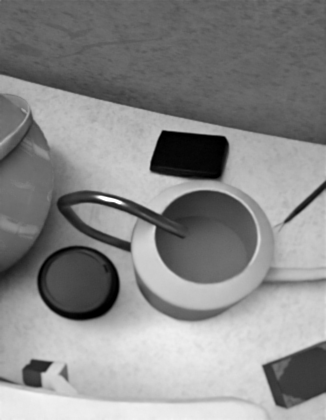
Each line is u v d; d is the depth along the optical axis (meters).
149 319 0.356
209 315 0.320
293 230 0.420
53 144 0.494
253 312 0.358
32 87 0.550
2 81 0.555
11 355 0.318
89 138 0.501
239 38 0.432
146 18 0.446
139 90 0.540
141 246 0.306
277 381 0.273
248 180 0.464
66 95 0.543
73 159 0.481
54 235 0.416
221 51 0.452
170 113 0.560
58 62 0.543
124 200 0.290
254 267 0.287
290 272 0.345
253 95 0.491
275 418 0.269
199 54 0.464
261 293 0.372
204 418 0.078
